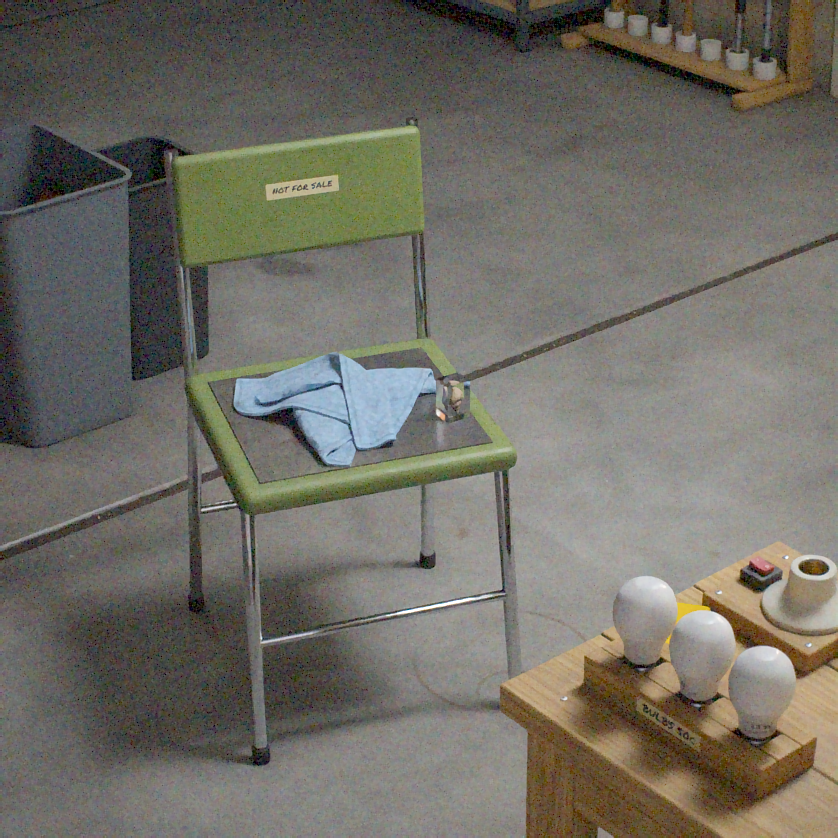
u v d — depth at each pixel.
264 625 3.186
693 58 5.543
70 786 2.819
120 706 2.993
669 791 1.650
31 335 3.590
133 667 3.085
